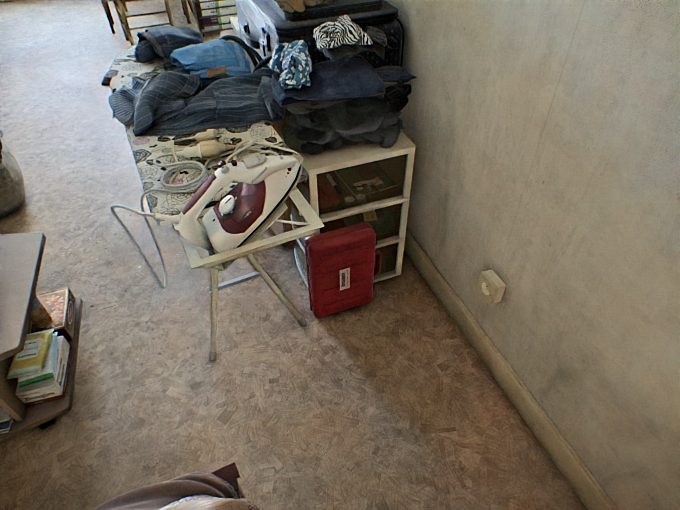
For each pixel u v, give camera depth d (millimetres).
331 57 1308
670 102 821
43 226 2284
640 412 1068
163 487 974
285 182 1014
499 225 1398
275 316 1854
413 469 1416
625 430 1127
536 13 1055
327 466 1427
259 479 1402
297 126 1410
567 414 1323
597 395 1188
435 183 1706
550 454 1430
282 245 2125
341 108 1394
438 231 1782
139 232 2240
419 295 1922
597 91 957
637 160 911
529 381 1461
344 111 1403
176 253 2129
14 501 1368
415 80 1651
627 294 1017
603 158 985
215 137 1298
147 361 1711
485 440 1478
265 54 1665
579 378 1236
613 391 1131
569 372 1268
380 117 1511
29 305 1367
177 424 1533
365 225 1664
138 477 1412
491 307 1561
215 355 1698
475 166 1437
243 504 956
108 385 1642
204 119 1384
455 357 1702
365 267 1742
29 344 1470
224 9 4076
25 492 1386
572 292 1177
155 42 1677
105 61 3801
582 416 1264
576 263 1138
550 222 1187
